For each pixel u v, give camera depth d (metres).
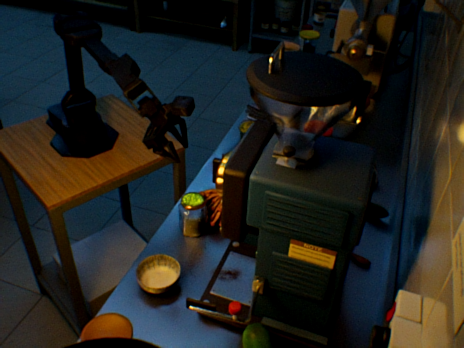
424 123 1.244
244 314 1.012
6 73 3.692
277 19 4.148
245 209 0.832
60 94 3.459
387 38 1.790
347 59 1.697
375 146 1.638
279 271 0.894
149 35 4.482
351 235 0.778
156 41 4.370
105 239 1.960
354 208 0.744
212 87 3.668
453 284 0.546
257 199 0.805
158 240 1.223
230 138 1.634
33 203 2.485
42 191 1.319
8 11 4.829
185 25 4.750
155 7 4.640
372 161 0.837
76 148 1.480
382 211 1.303
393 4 1.855
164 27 4.675
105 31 4.511
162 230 1.253
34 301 1.990
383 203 1.388
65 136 1.478
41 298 2.005
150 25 4.701
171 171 2.768
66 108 1.422
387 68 2.186
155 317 1.034
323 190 0.761
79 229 2.347
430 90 1.298
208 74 3.854
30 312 1.946
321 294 0.891
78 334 1.726
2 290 2.028
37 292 2.029
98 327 0.902
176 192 1.643
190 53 4.185
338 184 0.776
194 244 1.217
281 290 0.922
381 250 1.232
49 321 1.916
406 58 2.295
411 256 0.910
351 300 1.097
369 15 1.681
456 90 0.872
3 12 4.798
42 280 1.915
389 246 1.152
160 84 3.667
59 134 1.540
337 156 0.842
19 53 4.007
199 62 4.036
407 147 1.460
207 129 3.165
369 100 1.820
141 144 1.531
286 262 0.873
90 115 1.481
